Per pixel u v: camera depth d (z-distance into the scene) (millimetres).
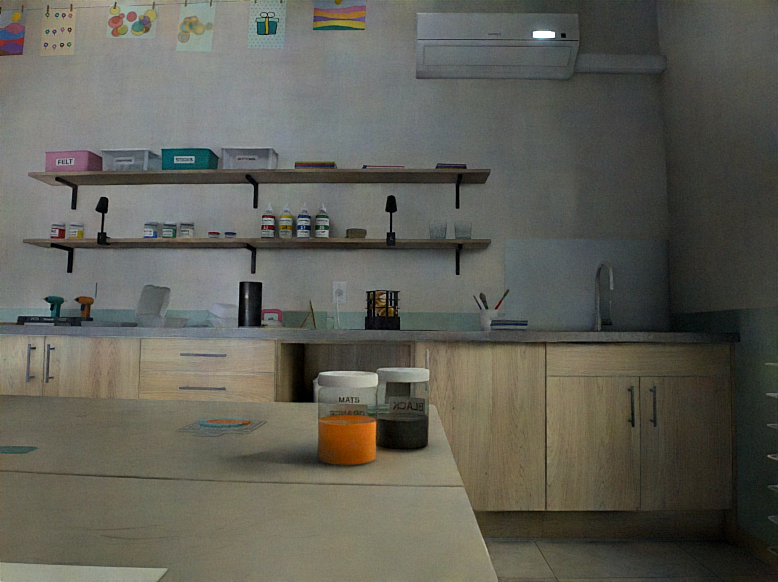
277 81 2938
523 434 2198
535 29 2713
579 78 2890
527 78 2886
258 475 552
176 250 2880
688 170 2601
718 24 2307
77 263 2891
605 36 2905
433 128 2891
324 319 2828
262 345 2258
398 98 2910
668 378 2198
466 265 2828
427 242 2635
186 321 2578
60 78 2981
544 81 2895
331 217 2869
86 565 326
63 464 572
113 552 348
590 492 2171
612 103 2874
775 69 1935
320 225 2723
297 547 367
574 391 2205
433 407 1077
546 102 2885
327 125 2910
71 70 2982
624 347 2213
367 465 602
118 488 492
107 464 579
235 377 2251
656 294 2776
